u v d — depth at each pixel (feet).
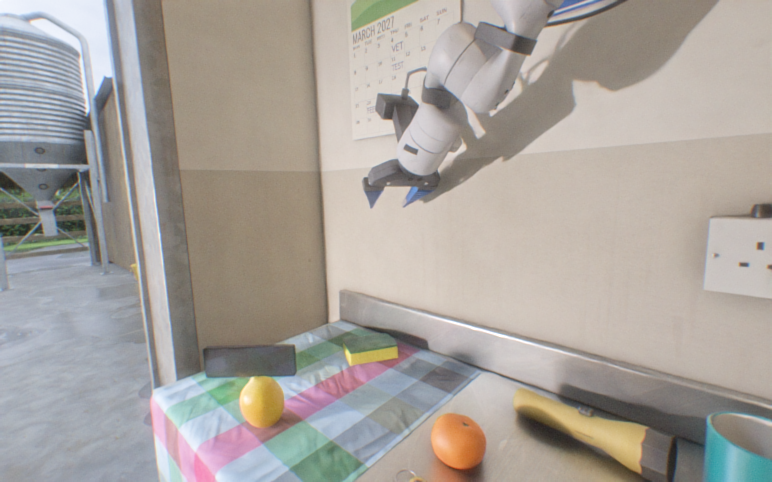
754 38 1.332
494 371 2.169
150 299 2.641
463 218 2.262
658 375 1.615
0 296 15.037
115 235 19.963
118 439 6.001
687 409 1.550
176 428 1.791
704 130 1.455
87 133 17.770
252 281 2.804
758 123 1.351
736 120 1.390
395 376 2.163
